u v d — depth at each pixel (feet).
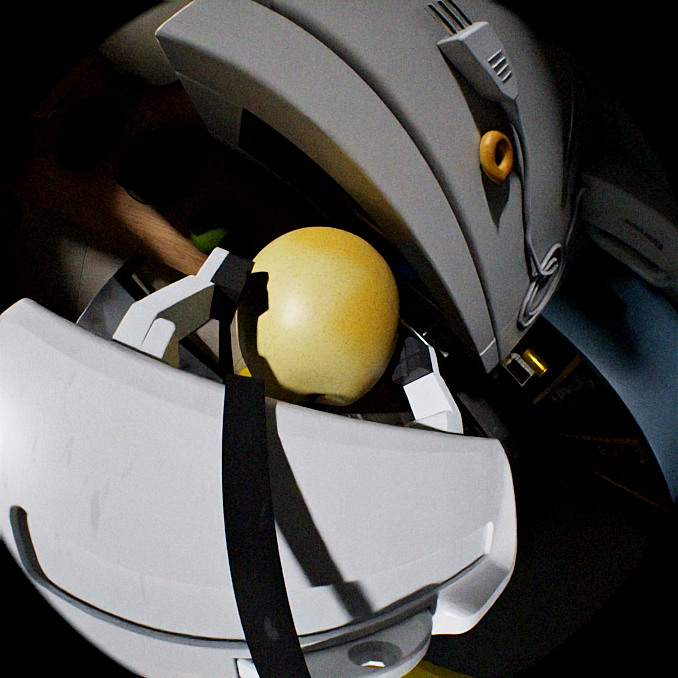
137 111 0.339
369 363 0.254
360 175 0.236
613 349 0.568
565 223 0.439
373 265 0.263
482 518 0.184
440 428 0.267
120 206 0.590
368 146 0.200
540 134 0.198
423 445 0.187
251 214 0.913
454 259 0.374
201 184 0.722
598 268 0.677
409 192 0.258
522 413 7.061
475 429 14.744
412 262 0.476
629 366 0.461
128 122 0.353
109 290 0.877
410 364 0.312
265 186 0.847
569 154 0.222
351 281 0.239
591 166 0.232
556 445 5.421
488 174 0.239
